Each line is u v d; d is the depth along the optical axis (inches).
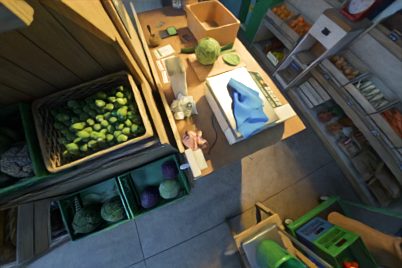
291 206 46.49
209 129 21.71
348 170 48.75
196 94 24.28
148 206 25.22
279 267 27.88
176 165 27.54
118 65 15.37
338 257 29.38
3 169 11.87
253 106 17.15
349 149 50.59
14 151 12.36
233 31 26.75
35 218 25.36
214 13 31.39
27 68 11.18
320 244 29.03
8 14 3.08
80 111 14.66
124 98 15.30
